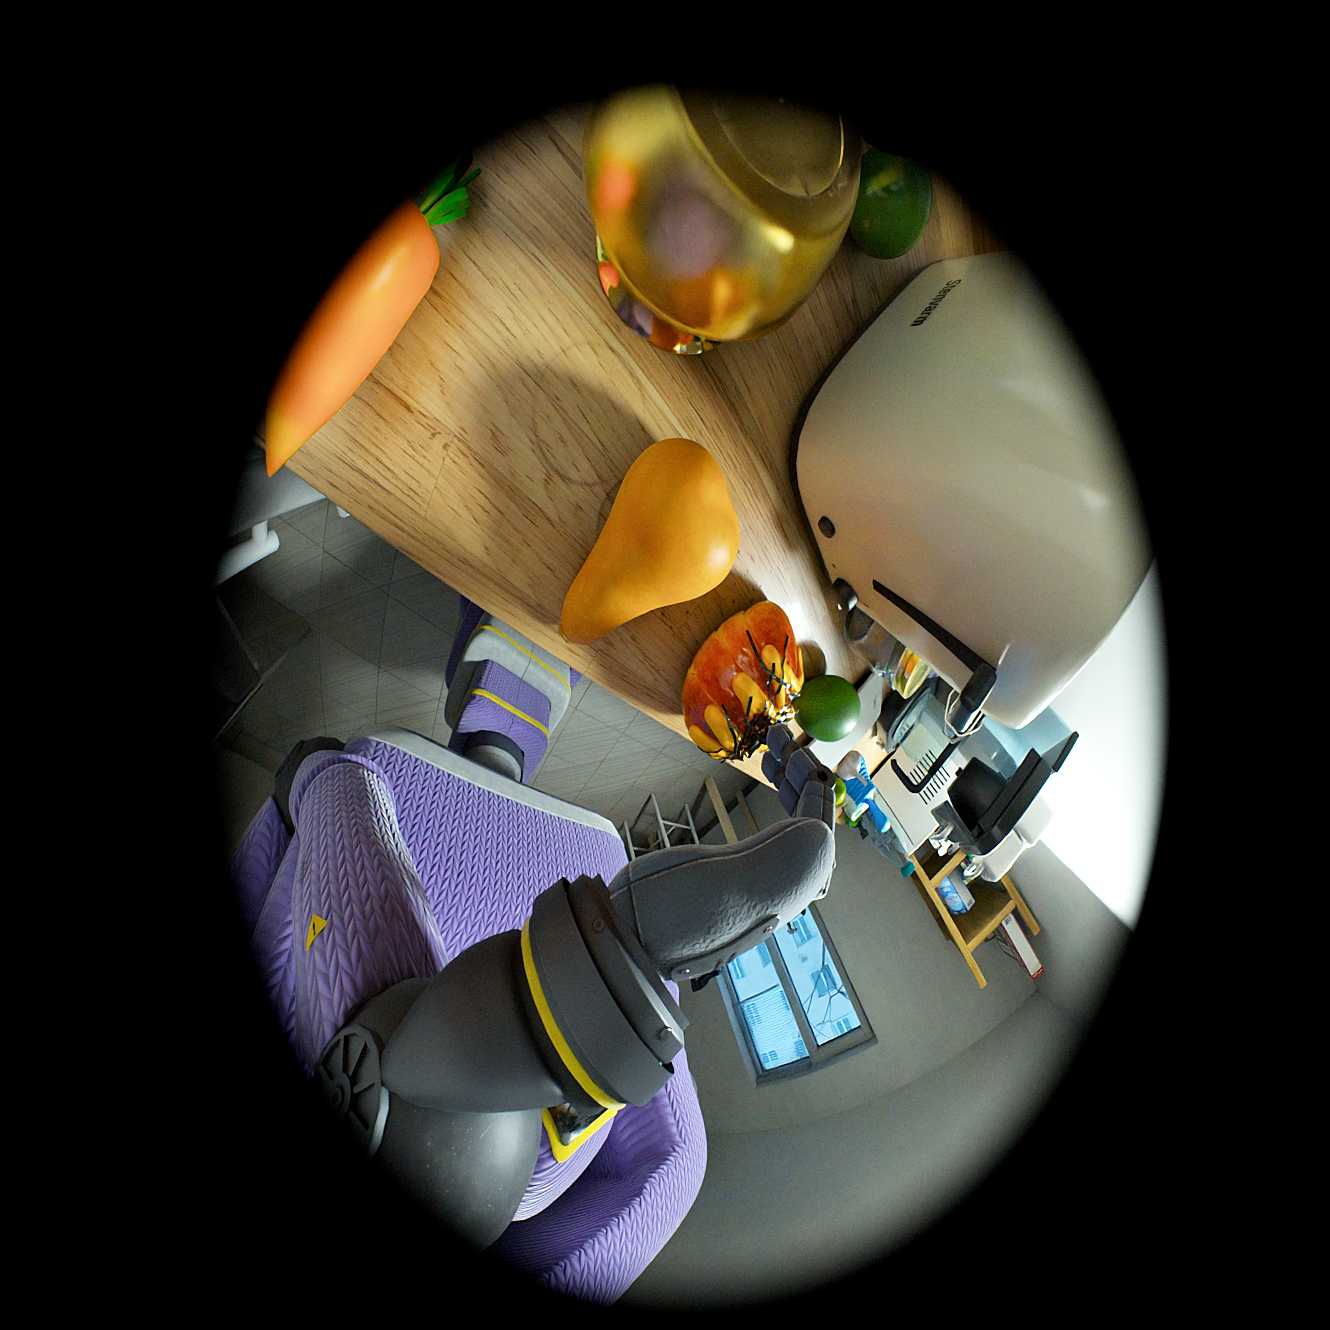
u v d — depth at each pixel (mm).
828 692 257
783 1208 465
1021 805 216
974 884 946
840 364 100
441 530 97
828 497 126
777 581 203
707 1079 1585
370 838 67
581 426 103
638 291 51
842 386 97
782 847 76
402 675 783
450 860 157
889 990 1121
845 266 74
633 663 197
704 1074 1623
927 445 65
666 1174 96
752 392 117
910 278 69
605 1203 70
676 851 72
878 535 108
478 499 99
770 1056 1457
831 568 183
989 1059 454
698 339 90
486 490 99
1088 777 174
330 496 53
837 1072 1072
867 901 1468
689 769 1963
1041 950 410
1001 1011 578
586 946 52
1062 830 261
